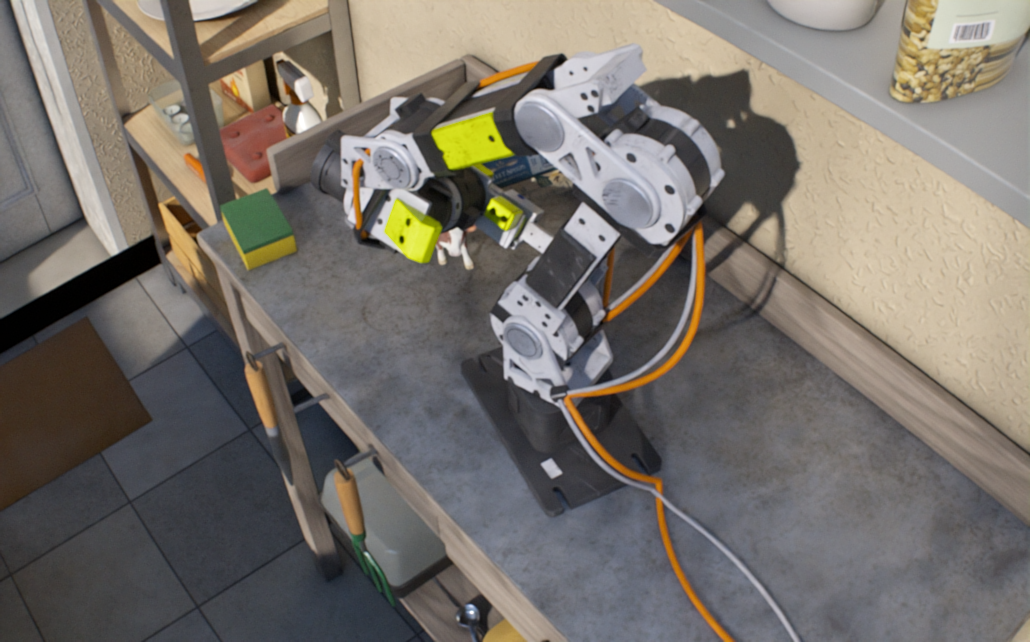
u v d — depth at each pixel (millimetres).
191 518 1962
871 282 1003
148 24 1595
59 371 2215
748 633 879
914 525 948
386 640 1784
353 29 1658
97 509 1974
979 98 654
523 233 1051
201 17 1555
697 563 932
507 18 1290
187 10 1429
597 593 914
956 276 904
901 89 641
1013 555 916
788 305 1092
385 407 1066
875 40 702
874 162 922
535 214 1041
